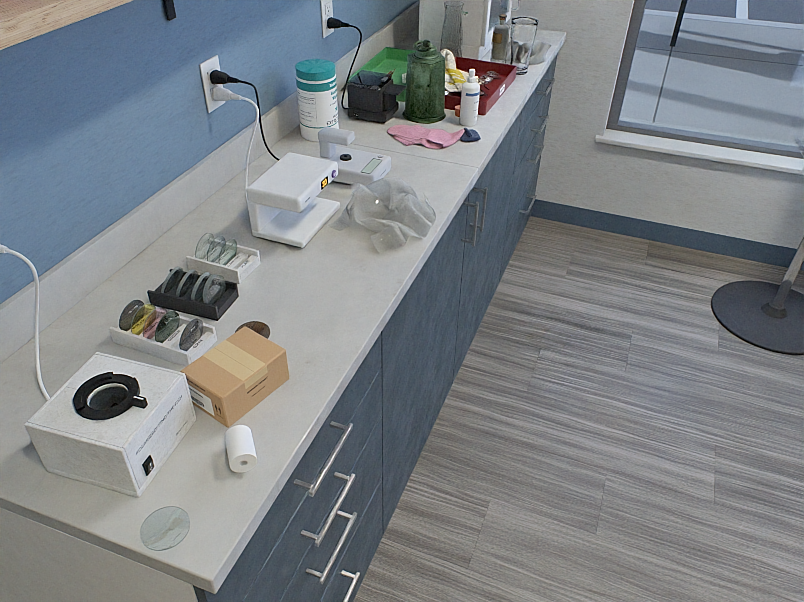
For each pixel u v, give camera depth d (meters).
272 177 1.462
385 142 1.897
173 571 0.904
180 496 0.976
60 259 1.275
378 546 1.929
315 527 1.286
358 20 2.231
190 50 1.480
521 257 3.073
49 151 1.194
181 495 0.977
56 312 1.273
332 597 1.516
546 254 3.094
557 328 2.687
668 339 2.645
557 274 2.973
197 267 1.391
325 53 2.068
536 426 2.286
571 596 1.824
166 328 1.229
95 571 1.011
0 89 1.080
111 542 0.923
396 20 2.491
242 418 1.092
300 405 1.115
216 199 1.636
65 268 1.267
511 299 2.829
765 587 1.857
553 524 1.993
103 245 1.345
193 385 1.071
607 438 2.250
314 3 1.935
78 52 1.203
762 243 3.011
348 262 1.438
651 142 2.946
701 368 2.520
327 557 1.407
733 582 1.866
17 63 1.098
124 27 1.289
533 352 2.574
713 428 2.293
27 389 1.137
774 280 2.958
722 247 3.088
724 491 2.096
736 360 2.557
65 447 0.946
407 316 1.547
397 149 1.863
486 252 2.314
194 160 1.583
